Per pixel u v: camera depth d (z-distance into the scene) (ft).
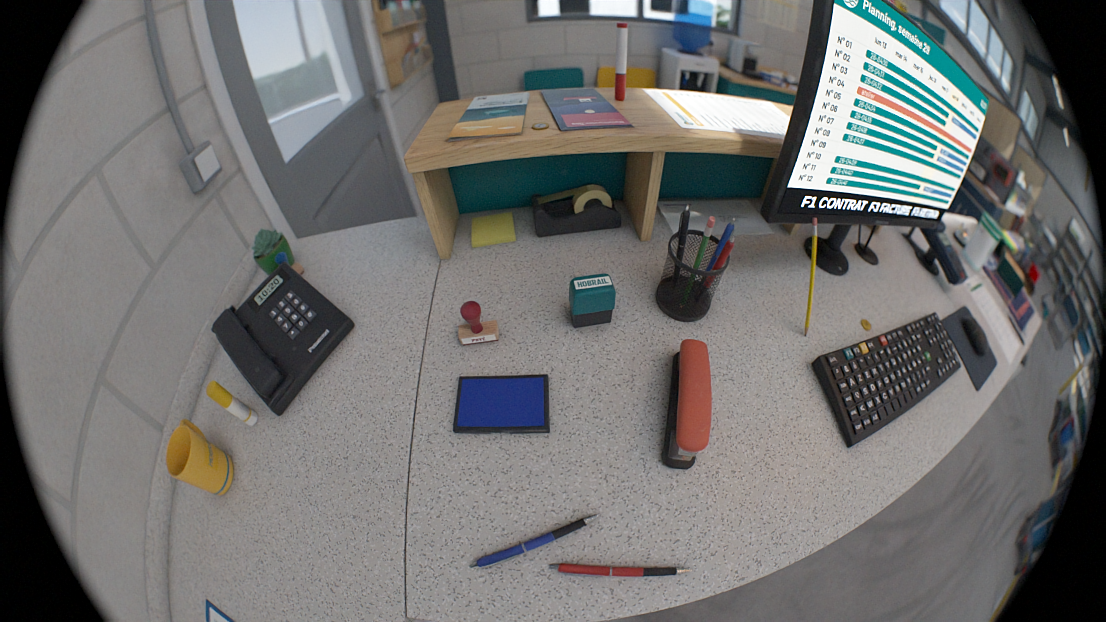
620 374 1.318
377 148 4.168
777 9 5.106
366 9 3.109
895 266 1.641
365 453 1.112
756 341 1.368
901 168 0.950
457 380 1.331
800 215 1.182
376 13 3.418
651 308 1.530
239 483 0.939
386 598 0.745
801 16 5.091
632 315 1.510
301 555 0.794
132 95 0.532
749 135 1.364
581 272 1.703
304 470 1.037
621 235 1.884
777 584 2.425
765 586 2.452
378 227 2.089
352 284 1.738
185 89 0.962
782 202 1.127
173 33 0.642
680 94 1.774
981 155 3.986
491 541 0.915
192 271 1.297
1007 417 2.195
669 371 1.311
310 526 0.883
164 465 0.790
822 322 1.400
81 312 0.410
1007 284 1.334
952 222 2.116
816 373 1.210
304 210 2.591
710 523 0.900
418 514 0.968
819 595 2.124
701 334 1.418
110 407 0.531
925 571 1.505
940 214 1.144
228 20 1.091
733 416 1.153
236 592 0.579
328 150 2.937
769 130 1.440
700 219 1.949
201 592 0.486
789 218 1.193
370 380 1.333
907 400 0.975
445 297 1.635
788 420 1.104
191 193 1.241
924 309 1.364
